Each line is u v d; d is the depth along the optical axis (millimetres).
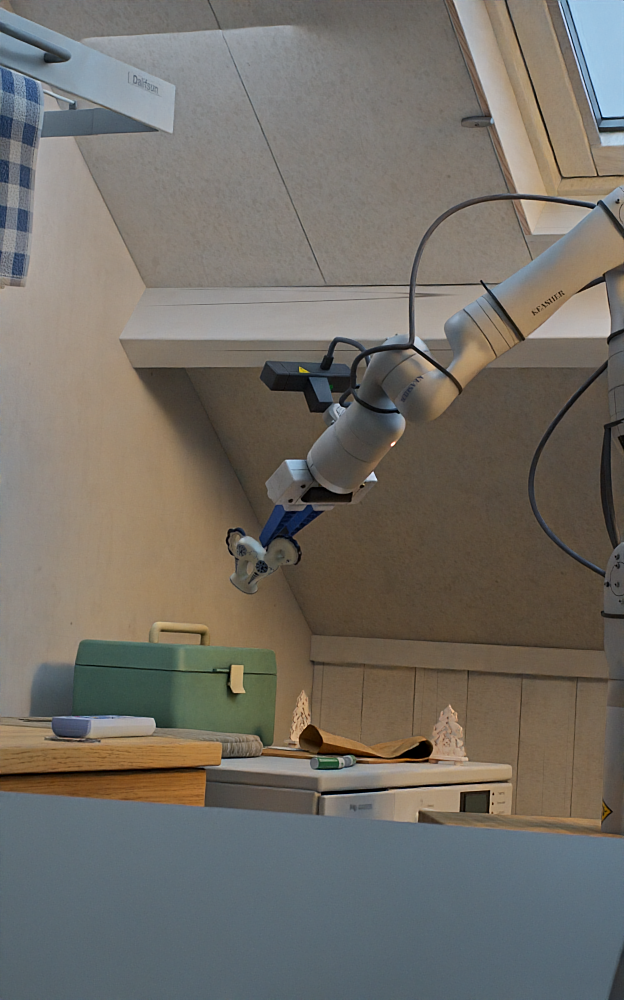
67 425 3604
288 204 3556
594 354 3421
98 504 3684
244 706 3570
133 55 3442
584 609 4016
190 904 1755
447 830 1818
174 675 3422
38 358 3532
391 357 2934
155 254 3725
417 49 3269
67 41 2751
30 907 1767
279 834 1830
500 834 1808
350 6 3252
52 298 3560
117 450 3727
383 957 1678
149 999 1654
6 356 3461
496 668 4154
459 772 3342
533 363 3473
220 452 4007
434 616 4160
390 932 1704
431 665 4206
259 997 1647
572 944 1675
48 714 3579
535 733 4131
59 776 2694
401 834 1818
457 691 4197
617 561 2862
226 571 4035
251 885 1771
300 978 1663
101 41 3442
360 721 4272
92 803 1892
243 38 3353
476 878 1757
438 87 3305
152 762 2844
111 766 2766
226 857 1807
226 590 4036
